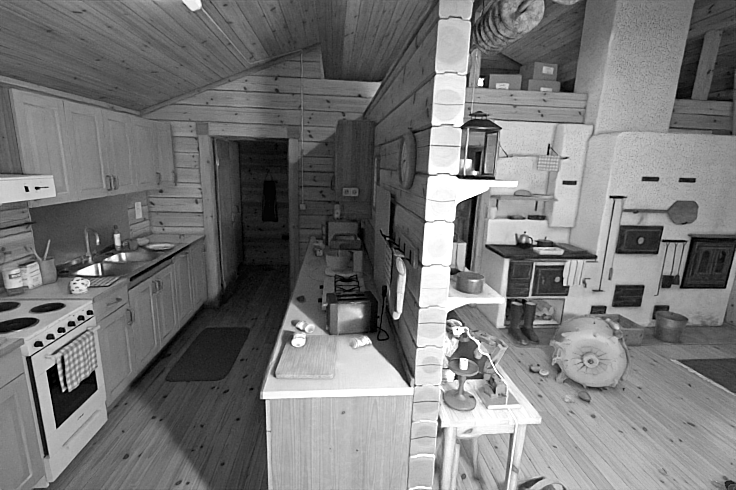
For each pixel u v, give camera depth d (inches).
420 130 57.27
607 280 162.90
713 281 166.47
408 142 58.09
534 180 175.77
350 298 75.49
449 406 63.65
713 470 88.78
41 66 92.54
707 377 128.87
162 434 94.38
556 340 127.47
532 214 179.38
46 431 74.87
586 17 170.84
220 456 88.03
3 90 78.37
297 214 168.12
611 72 158.55
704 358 142.69
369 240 134.24
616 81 159.61
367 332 75.11
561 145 166.19
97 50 95.35
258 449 90.56
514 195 172.57
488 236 174.41
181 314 143.66
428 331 55.88
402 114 70.29
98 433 93.99
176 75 131.35
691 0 155.10
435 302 54.93
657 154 152.17
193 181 161.46
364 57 206.63
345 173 119.69
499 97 165.70
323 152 163.86
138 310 111.39
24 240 97.28
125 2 80.24
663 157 152.75
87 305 87.21
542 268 157.05
